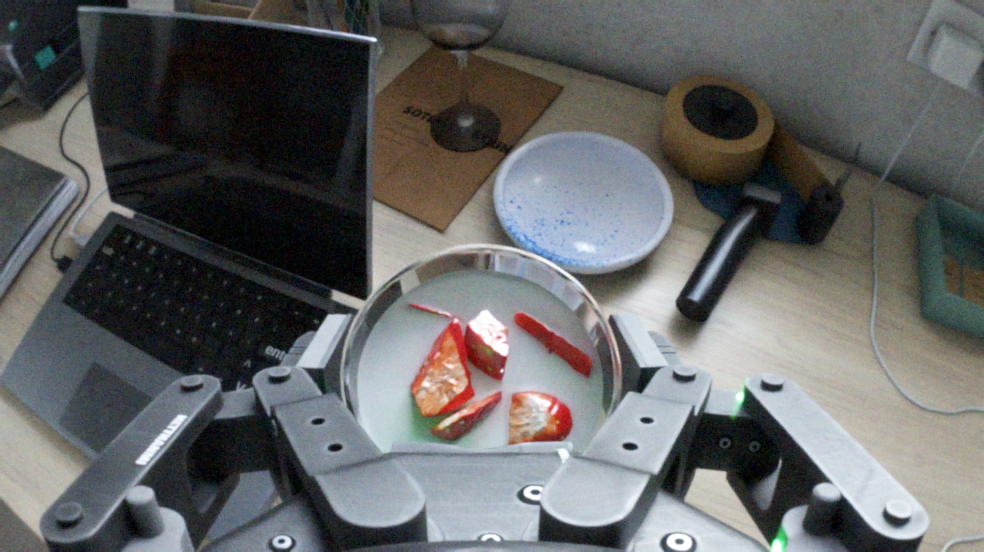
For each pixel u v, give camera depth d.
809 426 0.103
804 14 0.504
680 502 0.087
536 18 0.652
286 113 0.399
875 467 0.088
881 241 0.539
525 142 0.602
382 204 0.560
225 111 0.417
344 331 0.153
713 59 0.597
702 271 0.475
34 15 0.575
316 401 0.104
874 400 0.448
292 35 0.361
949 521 0.383
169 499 0.094
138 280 0.496
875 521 0.075
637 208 0.544
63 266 0.511
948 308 0.464
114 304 0.482
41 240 0.545
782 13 0.516
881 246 0.535
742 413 0.119
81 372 0.447
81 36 0.426
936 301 0.467
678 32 0.590
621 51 0.642
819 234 0.512
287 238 0.469
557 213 0.542
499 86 0.644
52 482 0.405
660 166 0.586
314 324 0.473
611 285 0.512
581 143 0.565
